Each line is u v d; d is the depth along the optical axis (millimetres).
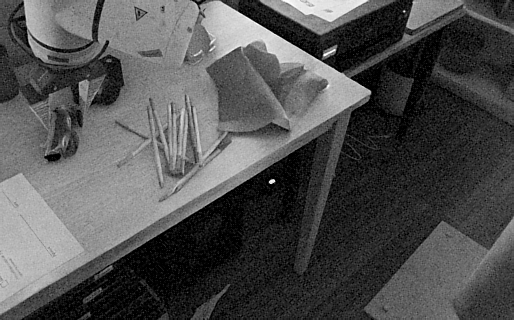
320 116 974
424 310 1467
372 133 2092
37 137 881
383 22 1308
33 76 754
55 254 700
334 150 1146
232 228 1471
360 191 1834
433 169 1947
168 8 625
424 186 1873
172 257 1320
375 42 1357
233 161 864
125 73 1046
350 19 1203
